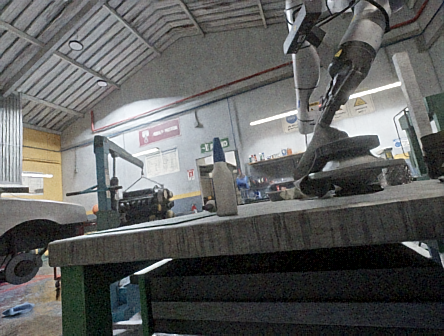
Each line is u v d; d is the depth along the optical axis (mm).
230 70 6379
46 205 2610
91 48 6274
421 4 4638
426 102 2169
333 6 592
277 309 346
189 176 6504
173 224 277
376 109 4973
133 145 7387
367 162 301
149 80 7424
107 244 280
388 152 4402
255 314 357
